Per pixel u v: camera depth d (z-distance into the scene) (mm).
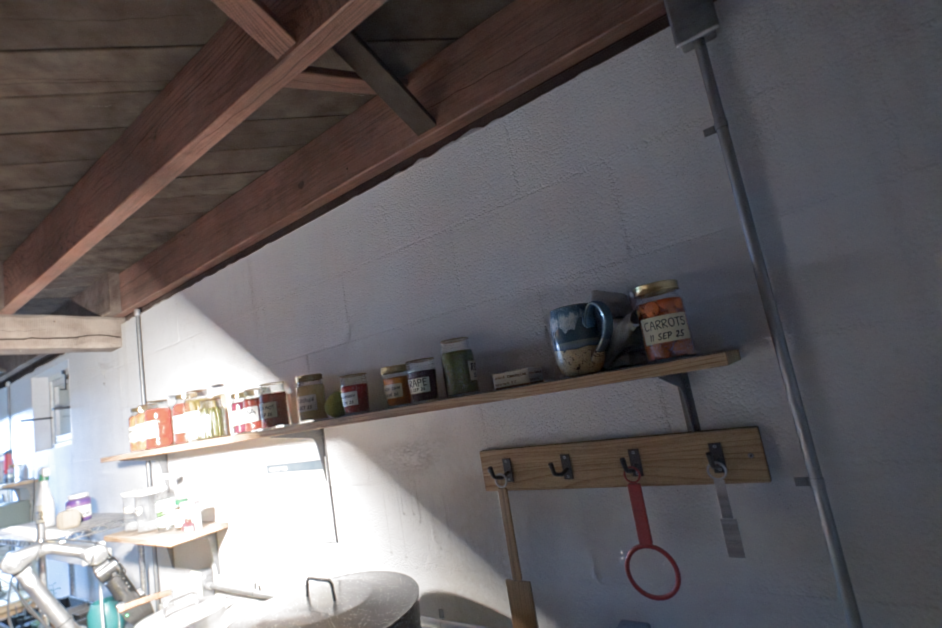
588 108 982
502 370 1085
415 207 1245
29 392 3123
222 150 1441
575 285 990
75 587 2494
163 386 2038
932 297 683
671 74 891
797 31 781
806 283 767
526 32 1041
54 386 3125
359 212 1367
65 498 2694
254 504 1633
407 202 1261
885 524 706
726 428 820
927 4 692
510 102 1111
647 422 902
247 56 937
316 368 1460
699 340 854
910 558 689
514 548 986
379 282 1314
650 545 834
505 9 1073
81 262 2071
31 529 2144
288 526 1511
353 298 1372
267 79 907
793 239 778
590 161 977
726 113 838
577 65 1018
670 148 889
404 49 1154
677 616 864
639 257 917
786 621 772
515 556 984
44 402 3127
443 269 1188
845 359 737
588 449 945
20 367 3057
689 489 858
